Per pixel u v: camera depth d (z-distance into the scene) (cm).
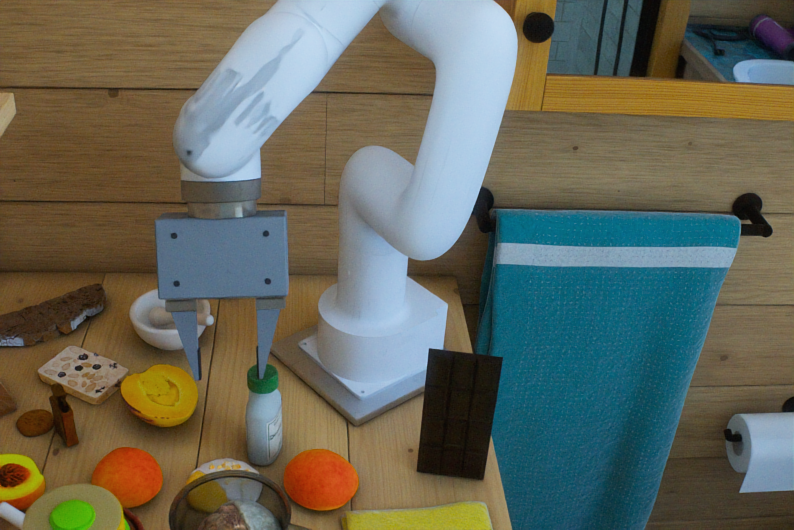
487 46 85.0
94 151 120.3
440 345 117.4
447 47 85.7
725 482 164.9
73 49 112.5
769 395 153.7
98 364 111.3
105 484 92.6
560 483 147.0
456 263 134.2
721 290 140.6
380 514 94.9
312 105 119.2
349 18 86.8
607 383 136.6
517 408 137.6
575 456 144.2
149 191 124.1
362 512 95.0
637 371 136.1
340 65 116.5
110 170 122.0
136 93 116.4
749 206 130.7
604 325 130.3
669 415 138.9
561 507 150.5
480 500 98.9
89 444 101.9
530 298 126.7
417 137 122.8
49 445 101.4
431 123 88.2
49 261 128.9
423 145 89.5
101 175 122.2
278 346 117.2
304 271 133.0
